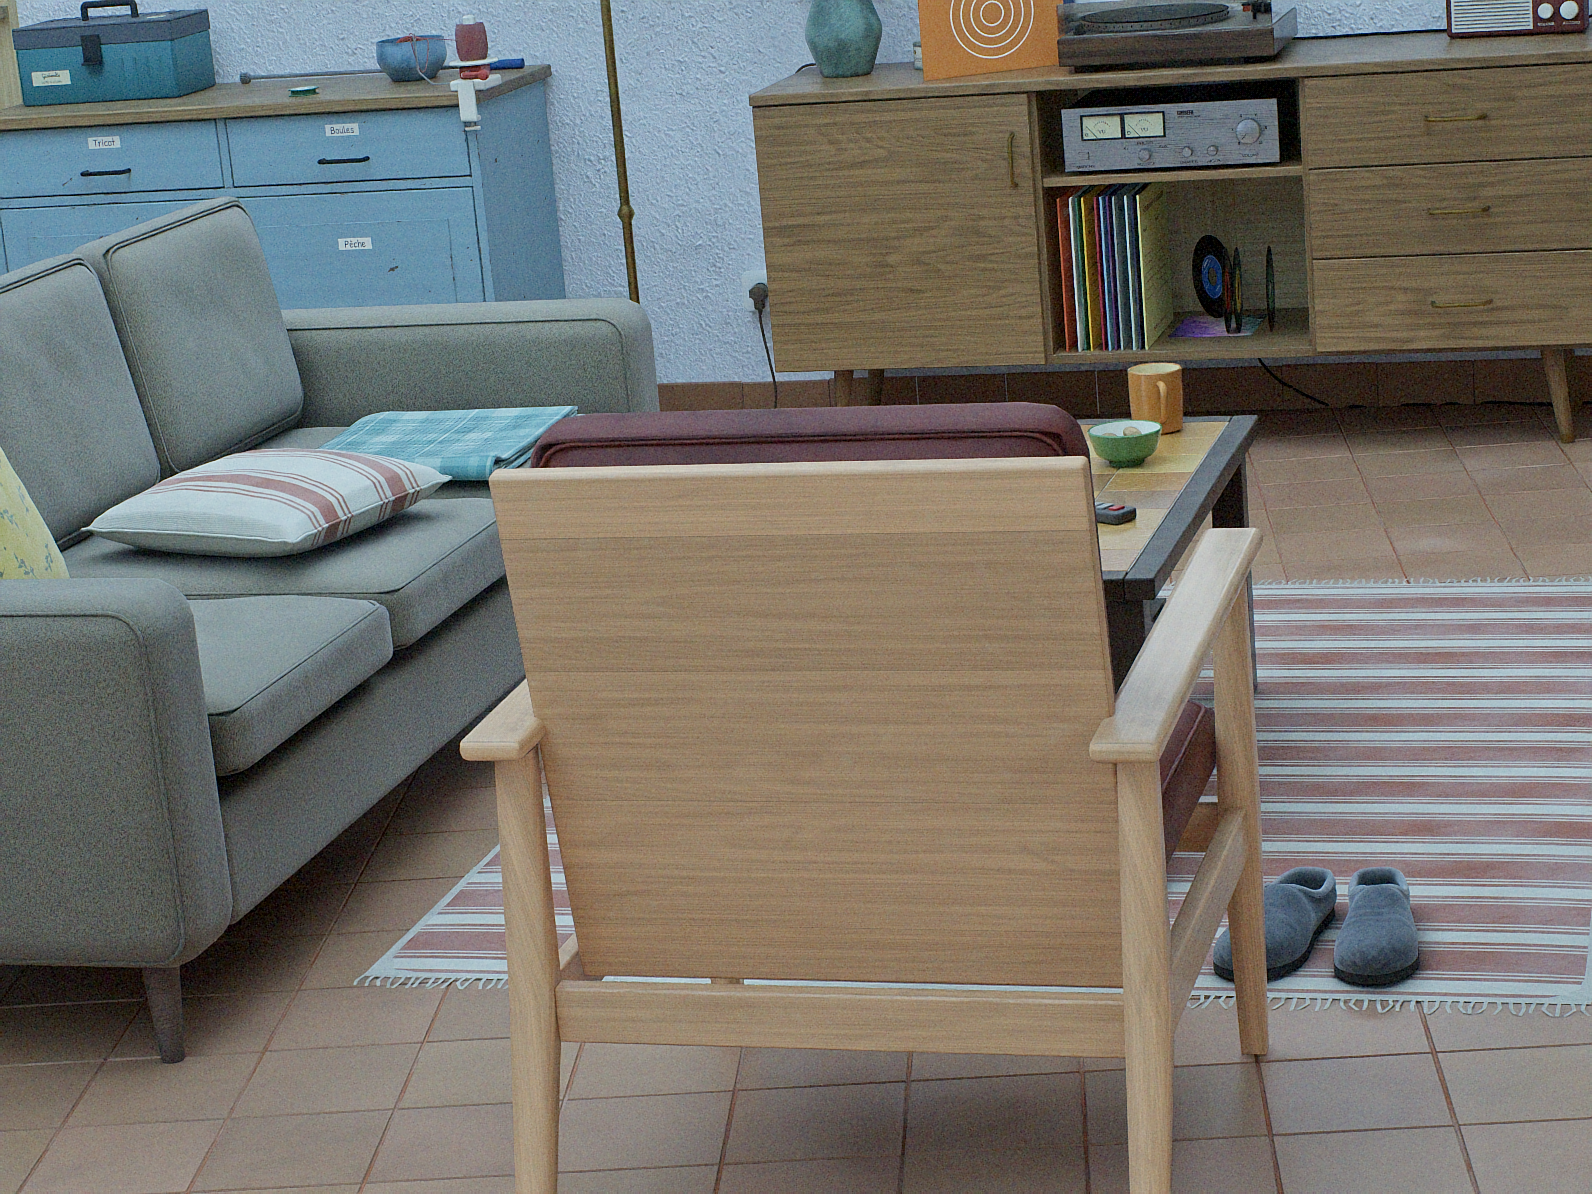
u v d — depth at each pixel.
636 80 7.355
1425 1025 3.902
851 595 3.190
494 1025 4.145
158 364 5.240
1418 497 6.313
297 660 4.315
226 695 4.151
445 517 4.942
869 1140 3.721
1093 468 4.870
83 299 5.051
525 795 3.350
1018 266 6.761
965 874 3.301
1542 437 6.696
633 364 5.588
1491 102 6.422
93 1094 4.042
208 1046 4.160
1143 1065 3.213
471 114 6.964
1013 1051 3.277
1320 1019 3.941
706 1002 3.354
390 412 5.597
